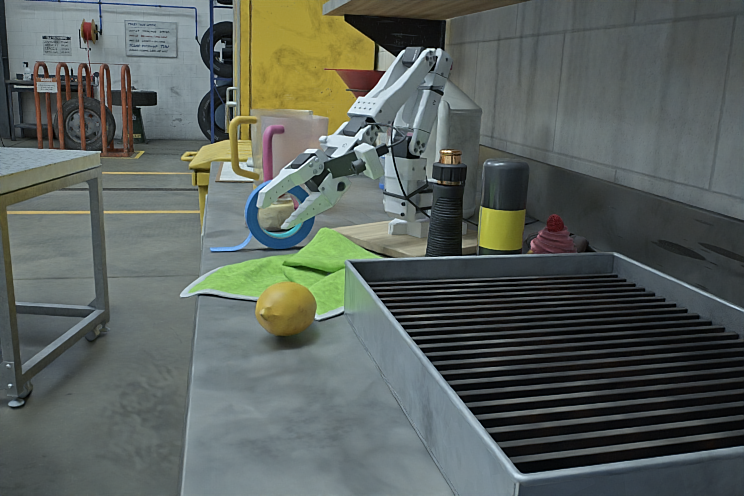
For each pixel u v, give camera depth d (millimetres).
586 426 404
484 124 1491
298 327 591
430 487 394
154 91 10484
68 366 2618
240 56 2353
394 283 664
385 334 525
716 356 520
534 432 395
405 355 475
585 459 369
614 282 709
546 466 363
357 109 868
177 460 2021
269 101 2407
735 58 755
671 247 823
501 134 1402
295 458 418
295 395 501
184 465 407
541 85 1222
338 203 1260
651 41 905
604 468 318
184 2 10802
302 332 624
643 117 926
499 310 608
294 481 394
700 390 462
